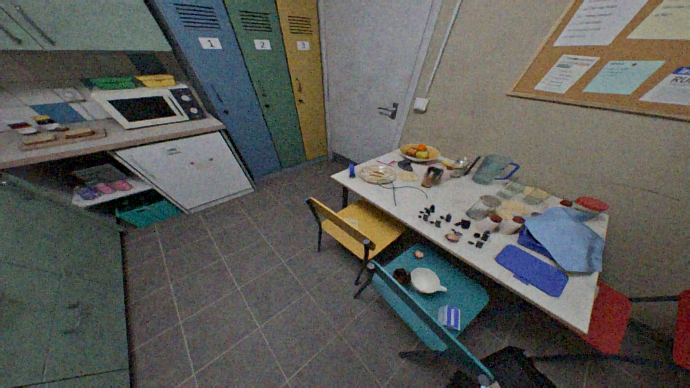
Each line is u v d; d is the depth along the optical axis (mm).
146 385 836
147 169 1238
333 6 1279
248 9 1132
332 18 1335
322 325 1030
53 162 1320
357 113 1685
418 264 921
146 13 986
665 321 961
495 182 1075
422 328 711
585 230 730
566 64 726
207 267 1279
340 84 1635
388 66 1242
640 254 887
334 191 1973
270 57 1360
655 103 641
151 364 891
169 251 1369
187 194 1514
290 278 1232
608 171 811
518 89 859
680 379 892
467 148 1176
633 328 1052
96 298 902
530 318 1080
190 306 1089
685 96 598
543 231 716
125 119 1152
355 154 2057
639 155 731
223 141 1416
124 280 1197
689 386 873
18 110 1122
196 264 1294
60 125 1166
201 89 1334
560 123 832
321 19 1387
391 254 1391
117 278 1087
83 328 771
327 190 1984
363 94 1518
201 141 1325
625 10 589
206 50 1137
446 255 1395
